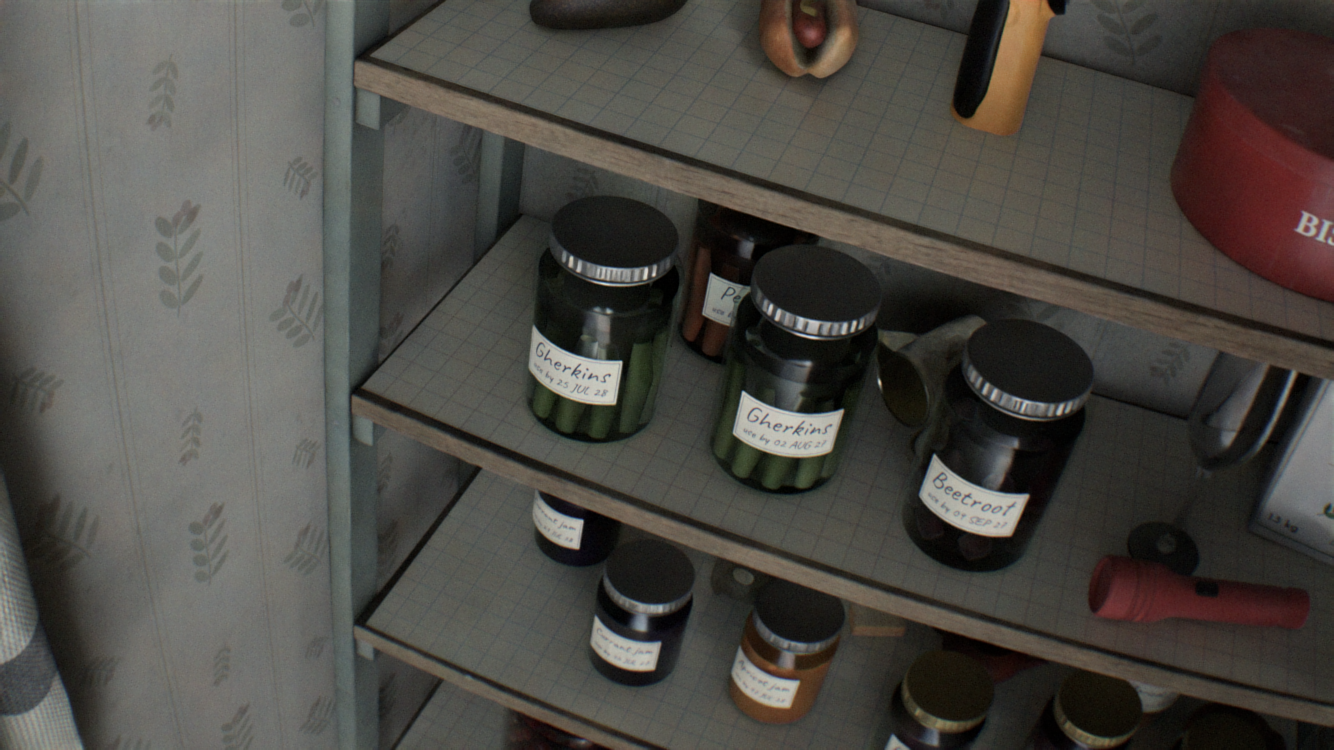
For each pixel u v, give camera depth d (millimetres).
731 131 776
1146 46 911
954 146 788
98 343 693
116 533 747
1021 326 821
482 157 1103
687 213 1118
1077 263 681
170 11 690
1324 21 850
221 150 773
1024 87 793
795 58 827
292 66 828
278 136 833
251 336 860
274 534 961
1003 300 1029
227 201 792
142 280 723
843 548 831
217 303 808
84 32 625
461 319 1017
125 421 735
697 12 924
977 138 800
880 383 972
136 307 723
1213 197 706
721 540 834
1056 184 757
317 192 902
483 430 905
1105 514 872
